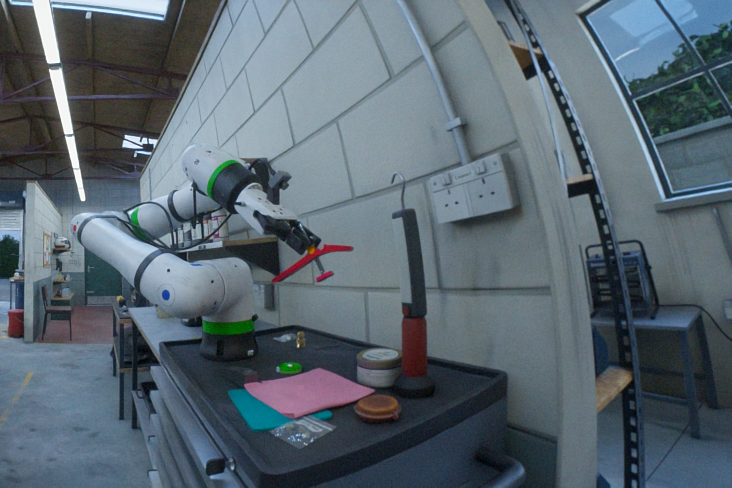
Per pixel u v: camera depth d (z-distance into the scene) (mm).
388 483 190
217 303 651
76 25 3882
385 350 389
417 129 472
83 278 8317
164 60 4216
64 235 8715
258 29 1151
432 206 430
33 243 4706
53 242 6801
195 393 485
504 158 272
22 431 1775
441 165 413
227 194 630
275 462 251
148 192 4053
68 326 5466
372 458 205
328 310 723
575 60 784
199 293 617
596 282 575
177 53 4012
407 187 500
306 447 262
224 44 1521
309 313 809
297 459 245
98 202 8967
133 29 3755
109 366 3231
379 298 544
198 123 2013
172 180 2759
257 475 235
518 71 287
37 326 4677
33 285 4562
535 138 247
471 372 260
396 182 530
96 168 9282
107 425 1882
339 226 721
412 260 348
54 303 6179
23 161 9435
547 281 191
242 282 701
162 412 634
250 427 341
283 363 544
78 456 1489
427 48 413
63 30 4019
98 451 1542
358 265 632
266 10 1067
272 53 1065
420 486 178
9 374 2913
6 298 9192
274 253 1030
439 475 177
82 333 4910
